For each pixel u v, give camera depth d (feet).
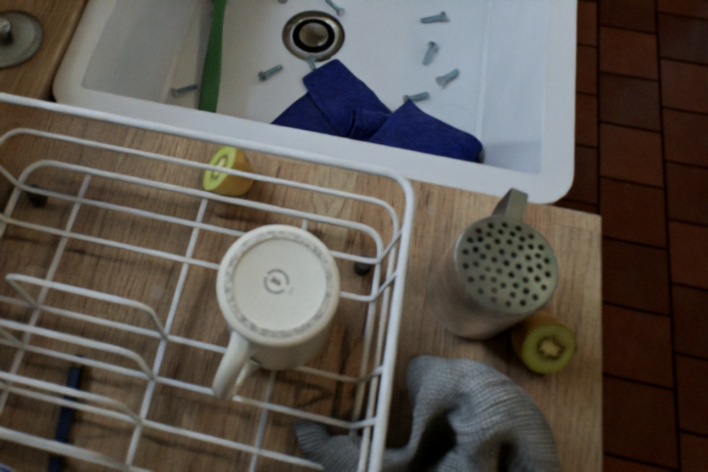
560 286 1.701
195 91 2.908
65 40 2.100
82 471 1.524
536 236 1.452
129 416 1.401
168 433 1.558
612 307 4.600
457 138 2.611
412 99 2.843
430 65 2.950
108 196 1.839
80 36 2.133
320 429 1.473
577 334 1.645
